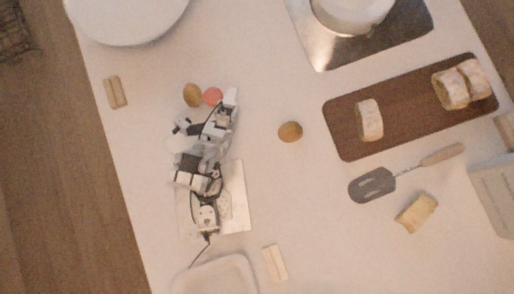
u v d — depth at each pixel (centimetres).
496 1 190.7
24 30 203.6
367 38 81.5
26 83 197.9
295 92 80.6
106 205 183.7
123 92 82.2
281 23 83.7
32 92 196.8
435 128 75.7
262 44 83.1
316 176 77.1
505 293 71.1
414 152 76.8
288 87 80.9
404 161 76.6
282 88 81.0
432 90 77.1
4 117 195.2
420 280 72.4
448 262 72.7
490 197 70.4
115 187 185.0
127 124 81.6
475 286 71.6
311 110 79.7
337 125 77.0
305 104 80.0
